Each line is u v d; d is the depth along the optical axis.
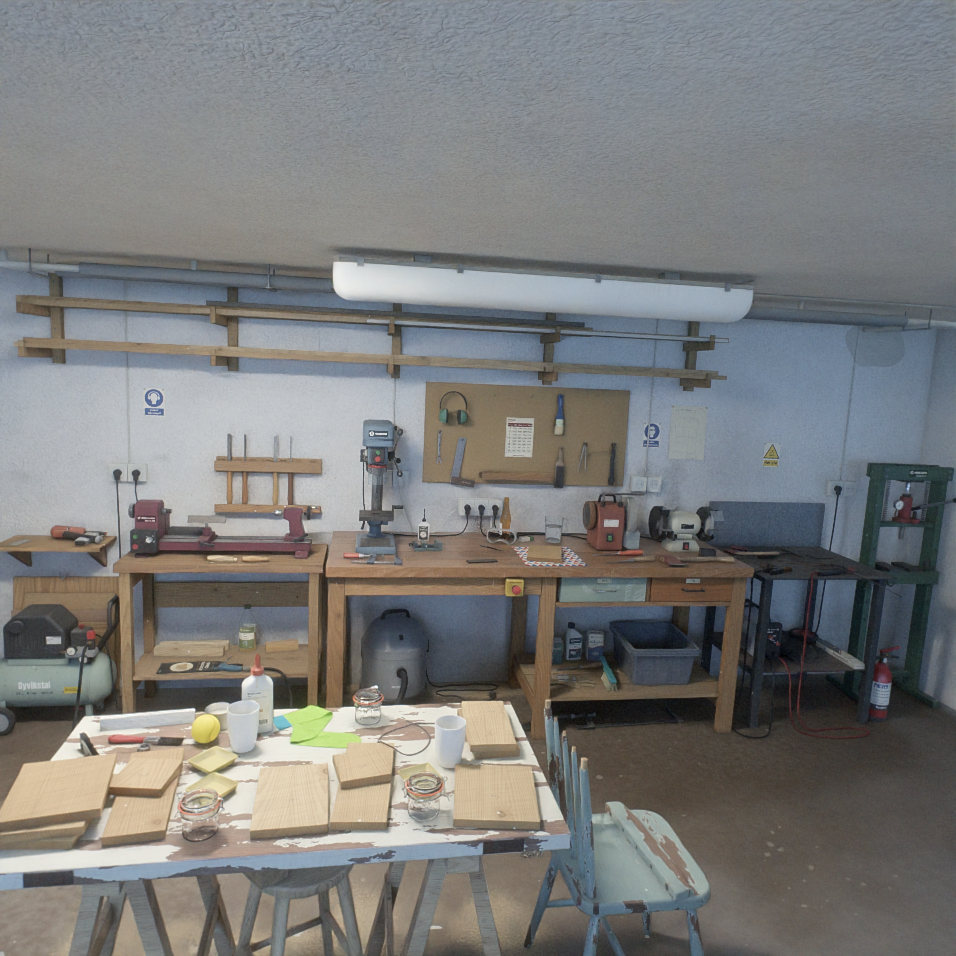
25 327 3.402
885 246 1.956
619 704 3.826
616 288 2.541
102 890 1.429
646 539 3.907
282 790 1.639
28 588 3.567
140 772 1.649
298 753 1.833
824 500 4.188
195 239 2.387
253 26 0.842
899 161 1.218
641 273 2.687
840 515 4.219
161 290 3.469
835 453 4.152
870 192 1.421
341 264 2.393
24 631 3.226
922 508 3.912
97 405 3.504
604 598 3.358
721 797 3.018
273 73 0.971
